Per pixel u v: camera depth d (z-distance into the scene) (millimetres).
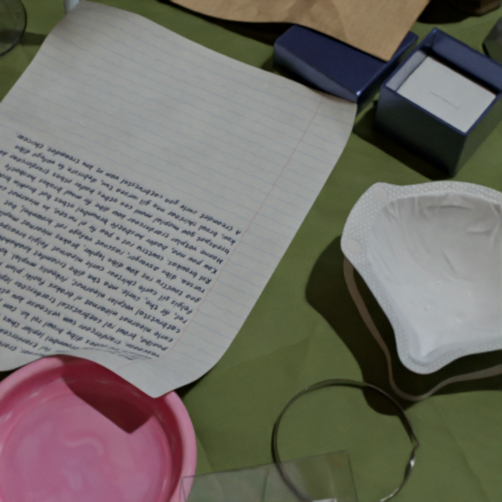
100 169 792
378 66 815
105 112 816
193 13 866
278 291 752
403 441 703
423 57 819
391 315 697
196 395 712
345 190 794
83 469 675
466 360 733
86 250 759
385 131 811
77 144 801
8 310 735
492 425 711
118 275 751
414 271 754
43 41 846
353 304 749
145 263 757
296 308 746
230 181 792
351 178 799
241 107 823
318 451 698
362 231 721
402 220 745
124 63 839
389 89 779
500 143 820
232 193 787
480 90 811
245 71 837
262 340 733
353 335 738
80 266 753
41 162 792
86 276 750
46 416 690
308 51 819
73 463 677
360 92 803
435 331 735
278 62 834
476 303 748
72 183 785
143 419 692
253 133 813
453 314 744
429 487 690
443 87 810
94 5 815
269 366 724
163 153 801
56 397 696
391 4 845
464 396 720
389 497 679
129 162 796
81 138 804
